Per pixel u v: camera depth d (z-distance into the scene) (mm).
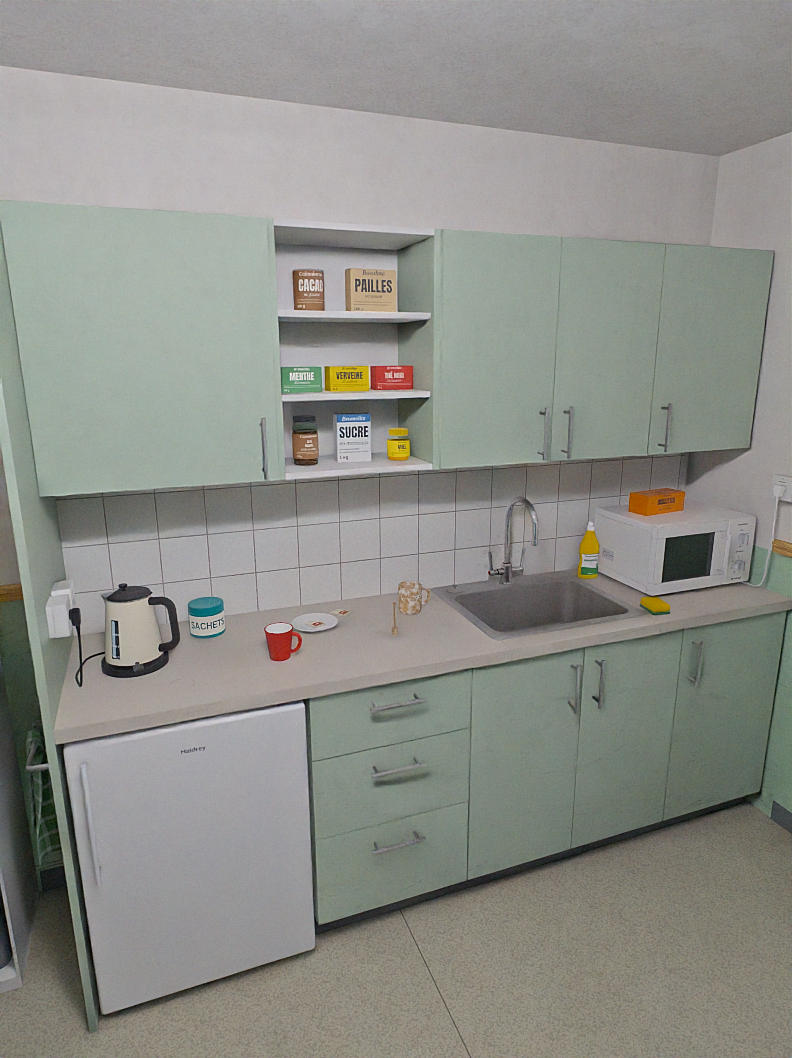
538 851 2277
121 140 1872
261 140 1997
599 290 2145
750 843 2496
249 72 1788
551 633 2127
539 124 2204
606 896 2255
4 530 1993
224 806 1793
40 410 1664
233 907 1876
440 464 2090
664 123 2200
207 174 1967
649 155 2465
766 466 2504
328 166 2080
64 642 1908
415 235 1934
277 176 2035
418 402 2158
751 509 2584
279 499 2259
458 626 2184
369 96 1958
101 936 1754
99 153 1861
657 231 2551
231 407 1825
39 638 1530
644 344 2254
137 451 1766
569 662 2133
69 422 1693
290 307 2127
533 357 2117
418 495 2439
